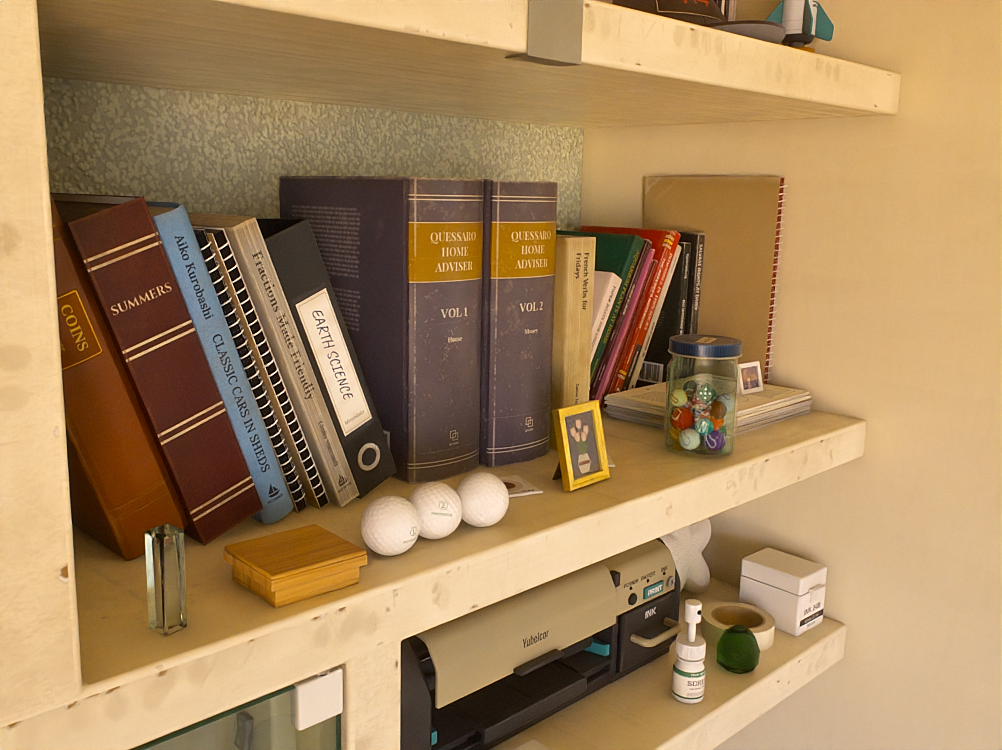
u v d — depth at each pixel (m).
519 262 0.864
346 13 0.535
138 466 0.641
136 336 0.624
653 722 0.939
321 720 0.601
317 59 0.694
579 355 0.947
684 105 0.986
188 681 0.528
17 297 0.435
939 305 1.043
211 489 0.680
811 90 0.910
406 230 0.797
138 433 0.639
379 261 0.827
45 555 0.462
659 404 1.058
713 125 1.219
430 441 0.834
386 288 0.824
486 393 0.880
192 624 0.560
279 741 0.654
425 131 1.170
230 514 0.694
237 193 1.005
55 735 0.479
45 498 0.458
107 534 0.654
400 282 0.810
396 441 0.841
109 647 0.531
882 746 1.152
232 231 0.664
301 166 1.055
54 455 0.458
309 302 0.724
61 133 0.873
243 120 0.997
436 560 0.665
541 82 0.807
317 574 0.596
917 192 1.046
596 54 0.687
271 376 0.713
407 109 1.109
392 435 0.844
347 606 0.601
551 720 0.939
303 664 0.583
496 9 0.614
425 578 0.646
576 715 0.949
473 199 0.826
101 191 0.906
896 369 1.085
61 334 0.592
